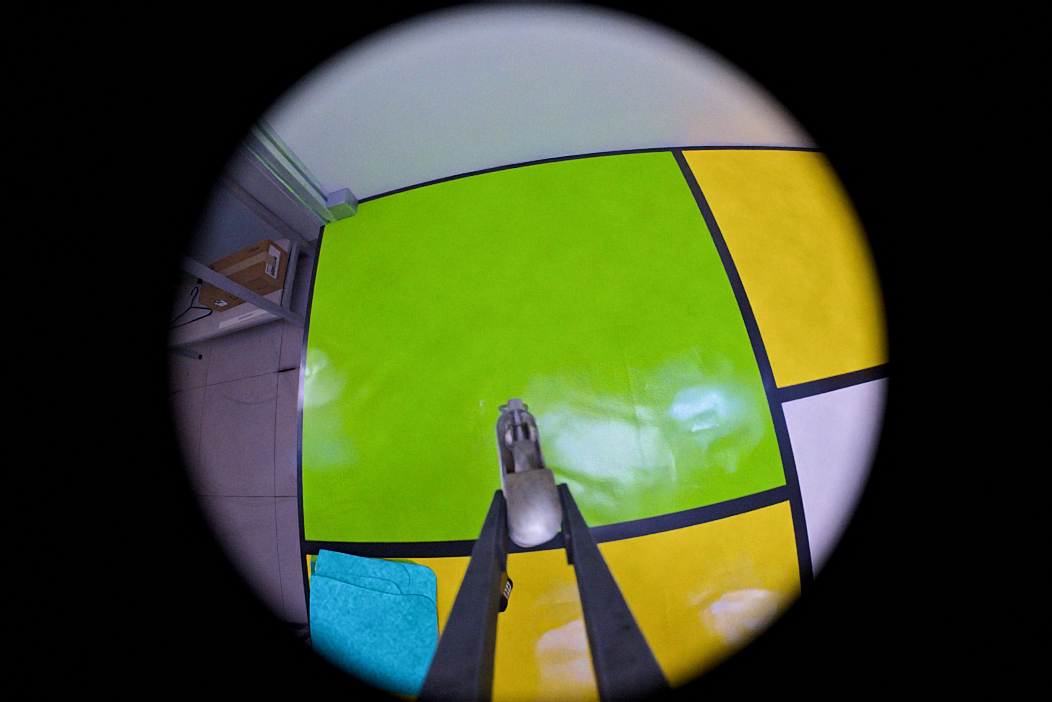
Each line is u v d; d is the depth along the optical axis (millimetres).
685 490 314
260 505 1097
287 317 1121
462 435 355
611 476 327
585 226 417
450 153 425
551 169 453
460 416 361
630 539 306
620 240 406
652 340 364
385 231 451
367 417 371
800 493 296
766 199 406
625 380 354
